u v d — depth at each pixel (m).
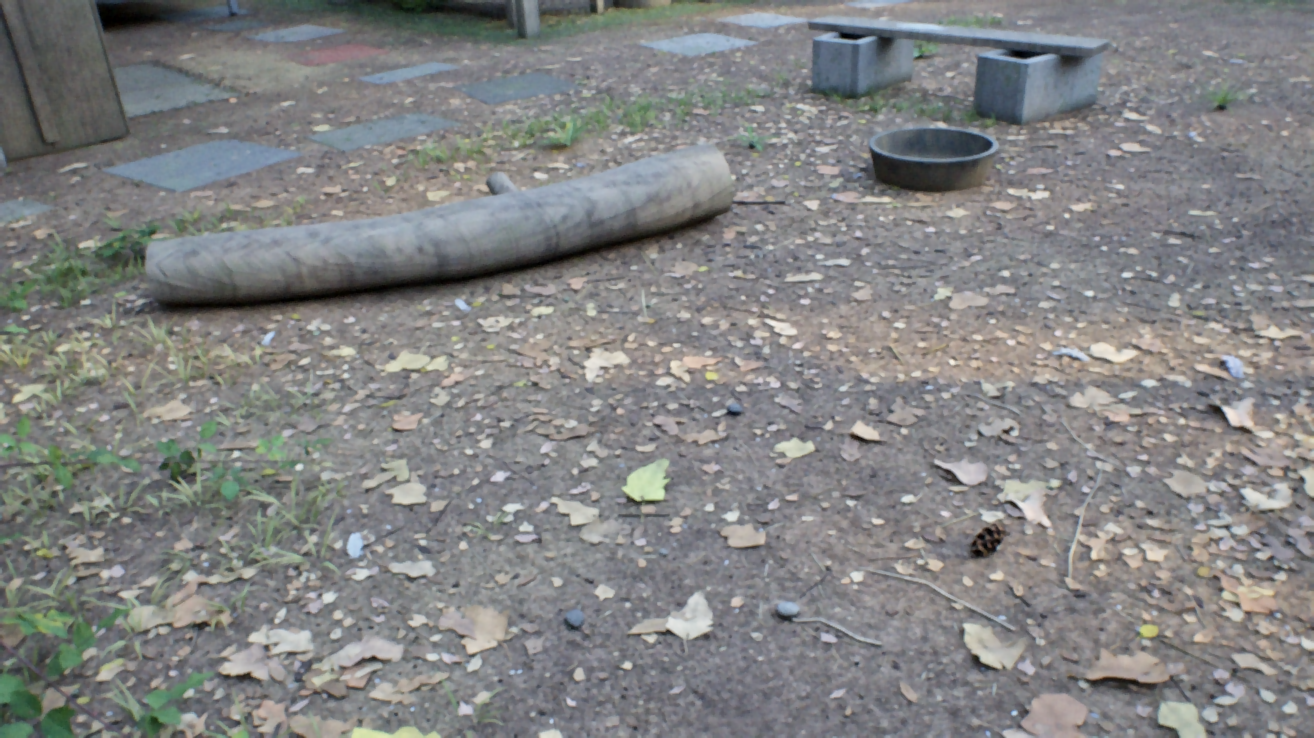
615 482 1.628
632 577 1.422
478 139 3.401
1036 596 1.344
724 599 1.372
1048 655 1.251
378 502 1.612
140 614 1.371
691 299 2.212
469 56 4.695
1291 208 2.489
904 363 1.910
